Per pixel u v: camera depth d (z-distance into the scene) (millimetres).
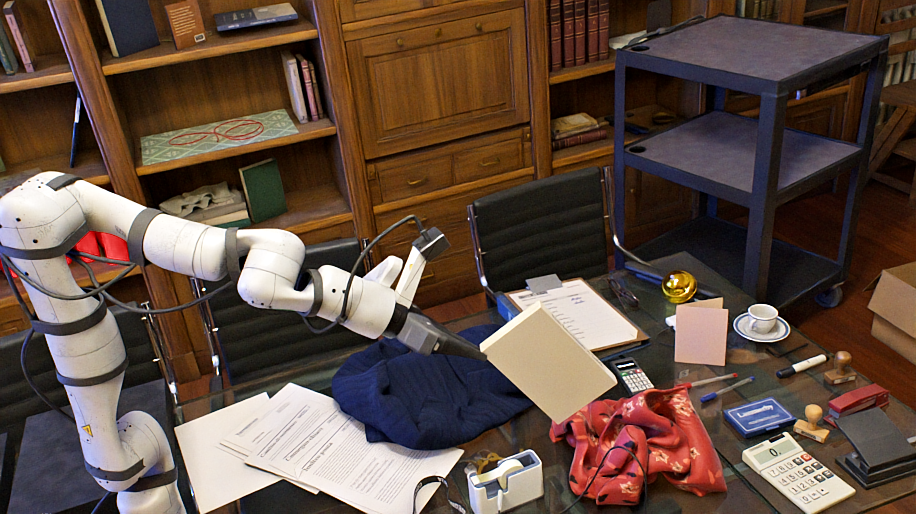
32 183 1058
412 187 3222
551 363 1213
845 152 2867
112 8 2671
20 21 2677
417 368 1775
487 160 3291
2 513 1588
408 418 1600
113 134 2734
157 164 2839
